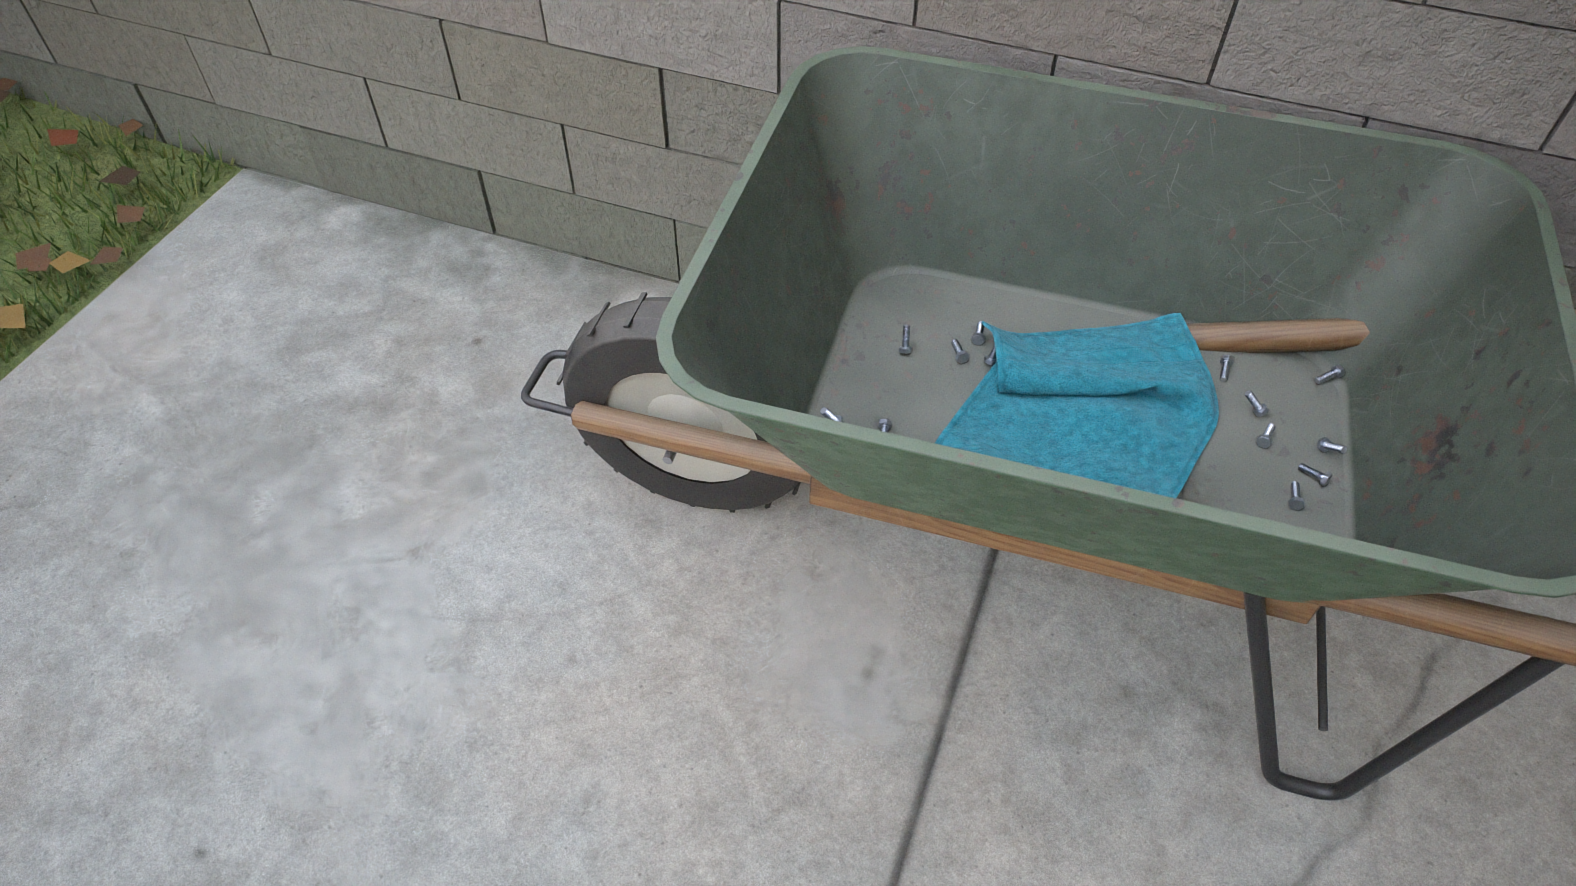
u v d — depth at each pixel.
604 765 1.442
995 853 1.373
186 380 1.877
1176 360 1.399
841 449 1.086
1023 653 1.554
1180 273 1.440
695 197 1.872
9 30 2.204
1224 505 1.272
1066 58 1.453
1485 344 1.196
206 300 2.005
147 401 1.846
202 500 1.714
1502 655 1.558
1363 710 1.502
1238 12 1.328
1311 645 1.566
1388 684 1.528
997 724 1.484
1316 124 1.325
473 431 1.809
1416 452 1.216
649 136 1.805
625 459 1.653
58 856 1.361
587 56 1.728
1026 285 1.501
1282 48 1.341
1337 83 1.348
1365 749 1.466
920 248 1.517
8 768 1.433
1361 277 1.381
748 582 1.626
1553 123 1.293
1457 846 1.383
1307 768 1.448
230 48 2.010
